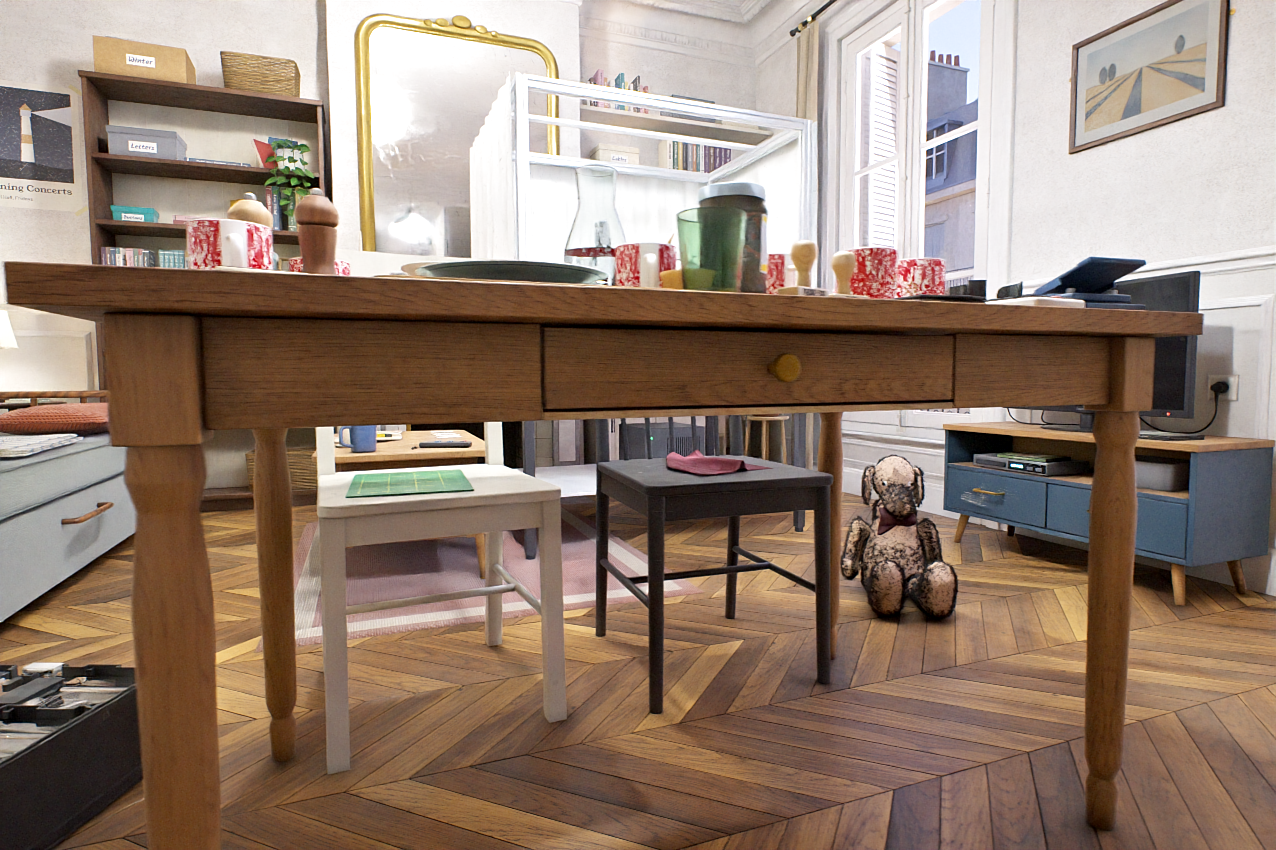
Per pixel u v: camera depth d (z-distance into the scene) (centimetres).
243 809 109.4
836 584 163.7
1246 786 114.1
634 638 179.7
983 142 310.3
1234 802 109.9
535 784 115.7
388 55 360.9
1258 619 191.1
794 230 307.3
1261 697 145.3
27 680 121.3
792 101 440.2
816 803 110.2
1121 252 252.2
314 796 112.7
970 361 88.6
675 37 452.4
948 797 111.6
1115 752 101.8
